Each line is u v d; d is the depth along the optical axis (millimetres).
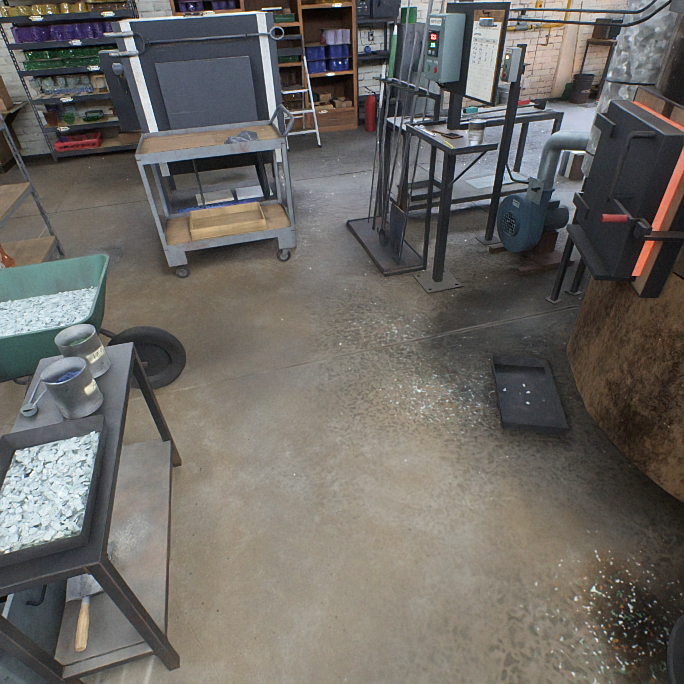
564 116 6286
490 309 2603
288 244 3082
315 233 3552
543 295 2694
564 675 1211
